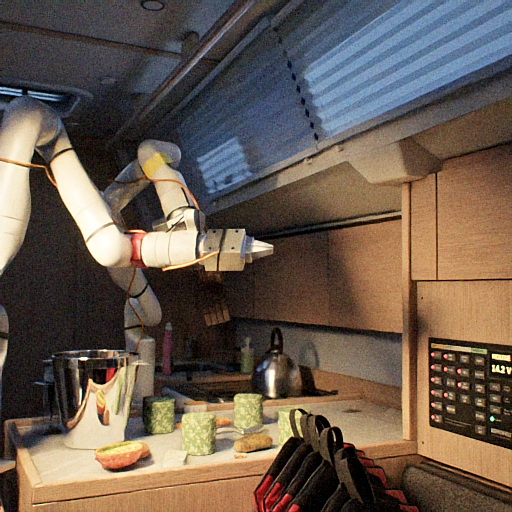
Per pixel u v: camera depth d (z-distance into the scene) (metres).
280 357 2.273
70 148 1.286
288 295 2.492
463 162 1.403
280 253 2.564
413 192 1.500
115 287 3.201
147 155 1.480
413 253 1.493
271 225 2.553
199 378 2.510
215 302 1.396
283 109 1.721
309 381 2.470
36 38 1.778
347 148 1.553
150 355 1.984
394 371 2.161
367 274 2.024
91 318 3.142
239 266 1.175
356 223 2.190
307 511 1.087
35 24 1.684
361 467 1.123
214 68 1.955
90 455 1.394
